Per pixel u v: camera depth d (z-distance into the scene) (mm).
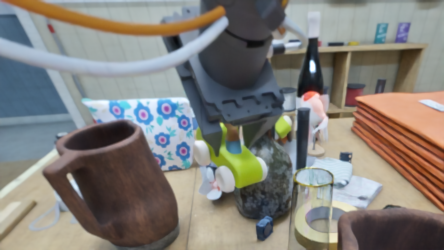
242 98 229
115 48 1904
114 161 311
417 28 2190
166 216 389
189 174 633
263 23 160
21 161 2317
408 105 683
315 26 615
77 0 1709
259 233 420
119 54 1931
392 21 2123
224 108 226
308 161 675
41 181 620
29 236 454
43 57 95
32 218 498
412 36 2223
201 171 641
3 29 2673
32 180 626
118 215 346
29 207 518
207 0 158
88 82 2005
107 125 362
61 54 1829
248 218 482
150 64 129
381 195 537
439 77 2498
